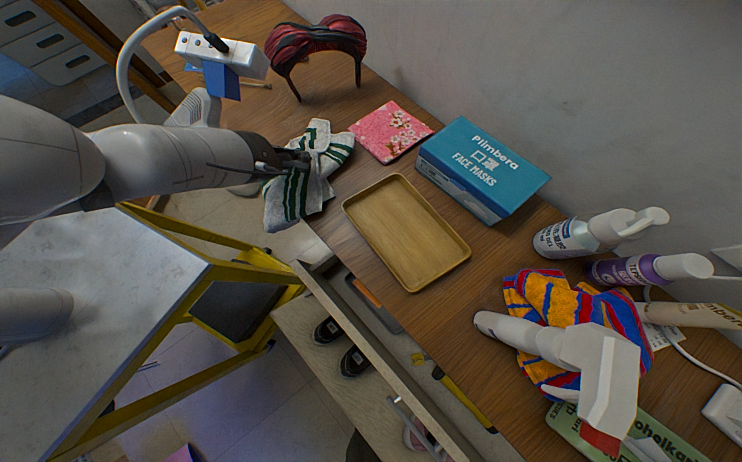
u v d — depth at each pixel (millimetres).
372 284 392
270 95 523
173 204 1457
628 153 296
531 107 345
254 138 295
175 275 442
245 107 514
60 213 179
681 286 367
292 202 416
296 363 1172
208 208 1444
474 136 387
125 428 502
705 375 341
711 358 348
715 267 313
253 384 1148
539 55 293
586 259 396
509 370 349
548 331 231
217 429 1095
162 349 1205
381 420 598
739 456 312
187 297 450
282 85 531
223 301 964
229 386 1147
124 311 424
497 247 406
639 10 213
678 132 249
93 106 1716
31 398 385
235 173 266
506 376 347
